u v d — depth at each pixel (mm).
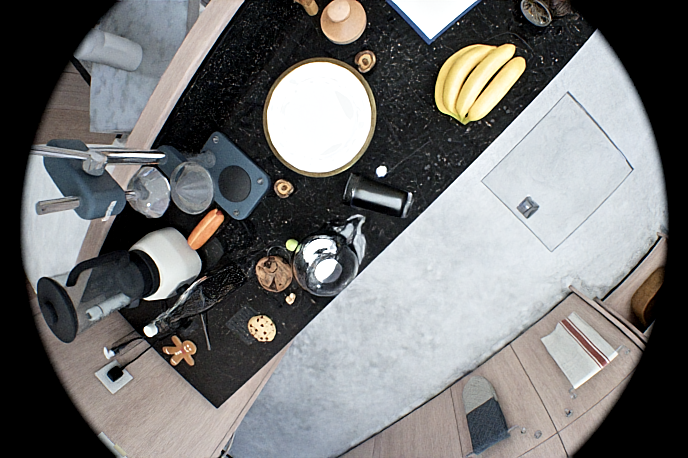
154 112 586
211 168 705
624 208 1297
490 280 1520
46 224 2181
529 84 543
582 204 1344
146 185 420
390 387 1783
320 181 675
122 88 779
